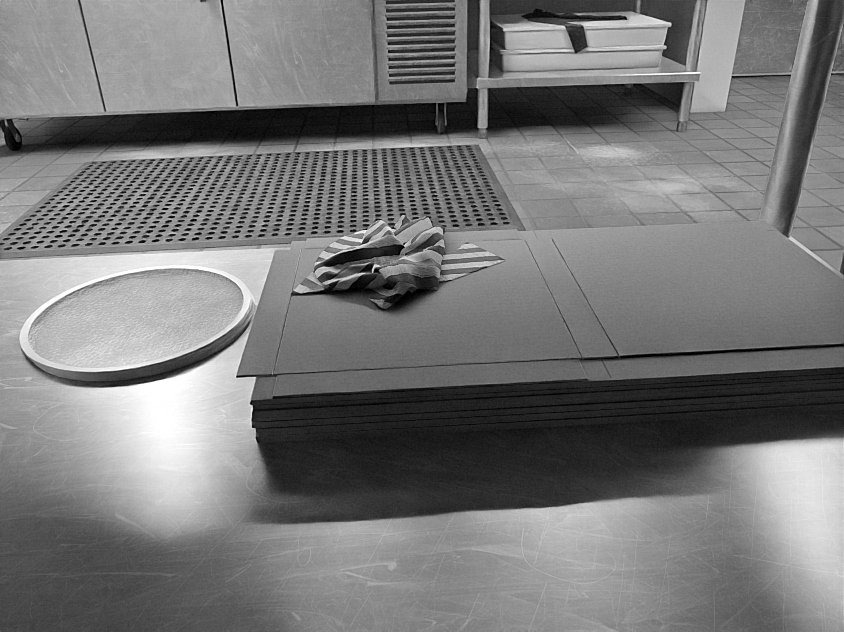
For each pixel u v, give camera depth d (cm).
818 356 81.2
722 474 73.3
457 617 58.7
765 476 72.9
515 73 273.0
